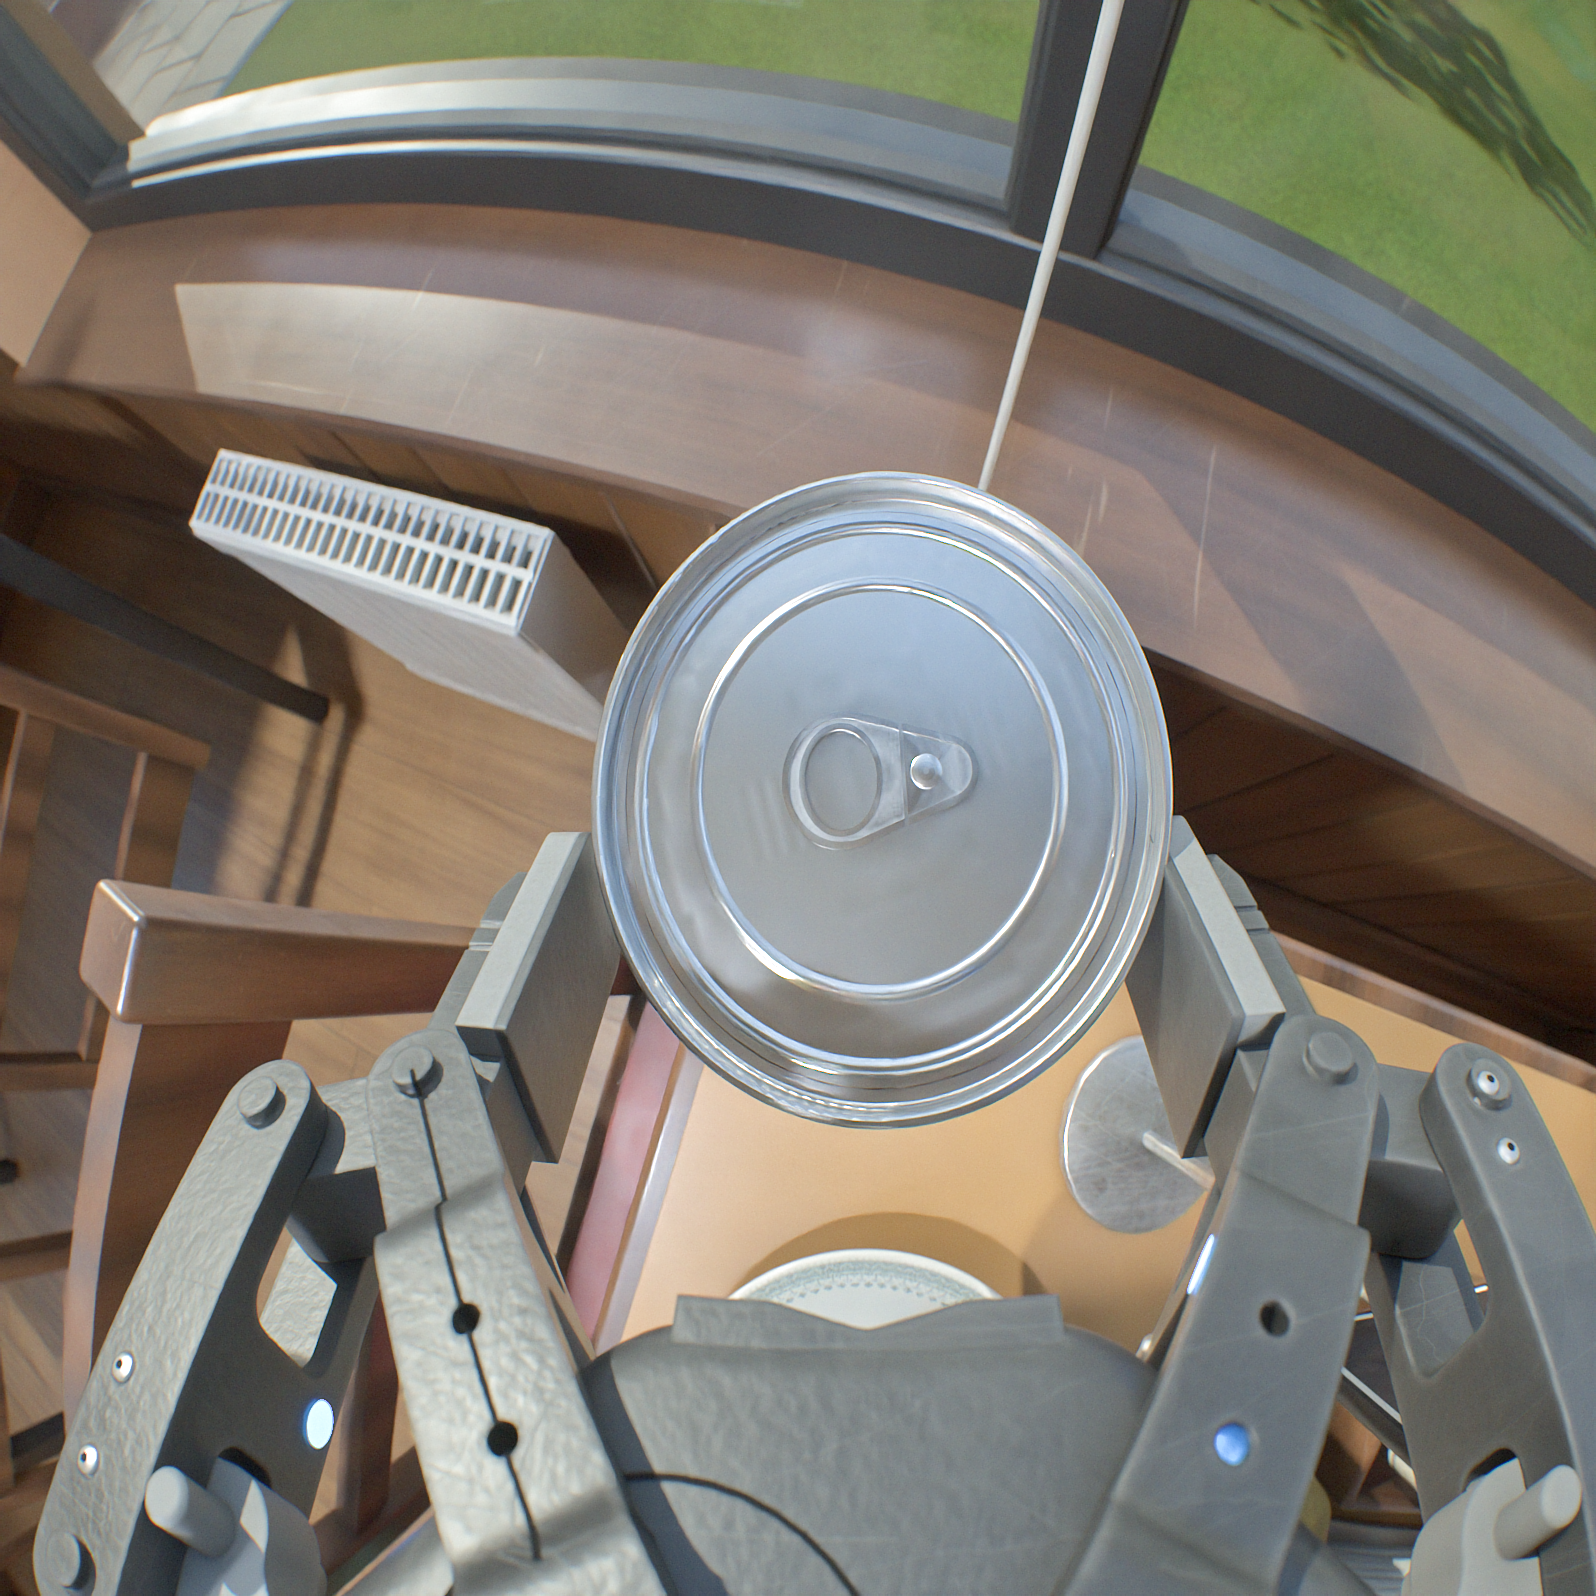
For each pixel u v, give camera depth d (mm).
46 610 1215
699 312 468
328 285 506
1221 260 388
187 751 704
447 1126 67
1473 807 388
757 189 428
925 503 111
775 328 462
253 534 526
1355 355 369
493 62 526
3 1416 446
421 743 1083
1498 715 390
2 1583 885
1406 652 402
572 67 511
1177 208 395
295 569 537
